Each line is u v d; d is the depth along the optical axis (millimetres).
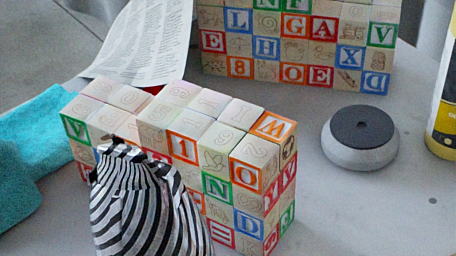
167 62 741
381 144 685
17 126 733
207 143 558
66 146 700
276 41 749
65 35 2094
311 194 687
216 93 595
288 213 645
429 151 721
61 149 696
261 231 602
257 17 728
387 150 691
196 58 821
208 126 570
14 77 1976
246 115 576
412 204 677
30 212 668
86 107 633
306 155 720
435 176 699
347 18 710
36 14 2163
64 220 671
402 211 671
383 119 707
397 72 800
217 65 789
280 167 577
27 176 663
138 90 646
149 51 774
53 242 654
